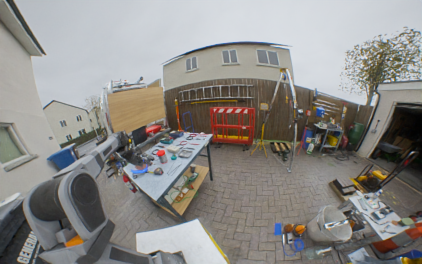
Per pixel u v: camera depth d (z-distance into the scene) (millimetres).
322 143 1301
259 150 2149
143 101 866
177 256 106
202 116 2953
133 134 818
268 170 1468
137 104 791
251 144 2318
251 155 2020
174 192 934
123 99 596
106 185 900
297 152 1697
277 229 457
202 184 1402
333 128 948
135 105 766
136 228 471
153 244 136
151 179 520
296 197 727
